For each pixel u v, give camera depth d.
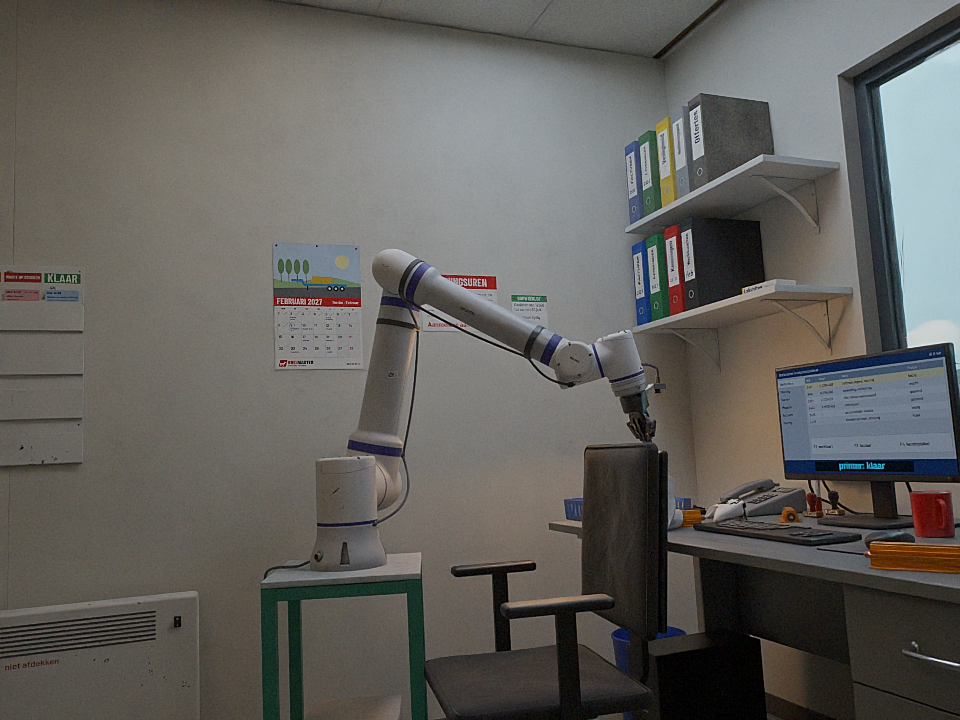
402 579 1.890
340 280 2.765
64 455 2.388
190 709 2.334
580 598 1.594
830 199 2.515
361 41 2.905
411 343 2.291
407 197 2.893
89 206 2.510
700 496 3.161
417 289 2.119
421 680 1.867
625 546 1.819
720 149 2.663
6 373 2.360
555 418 2.995
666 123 2.851
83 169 2.517
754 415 2.858
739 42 2.920
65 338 2.435
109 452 2.444
